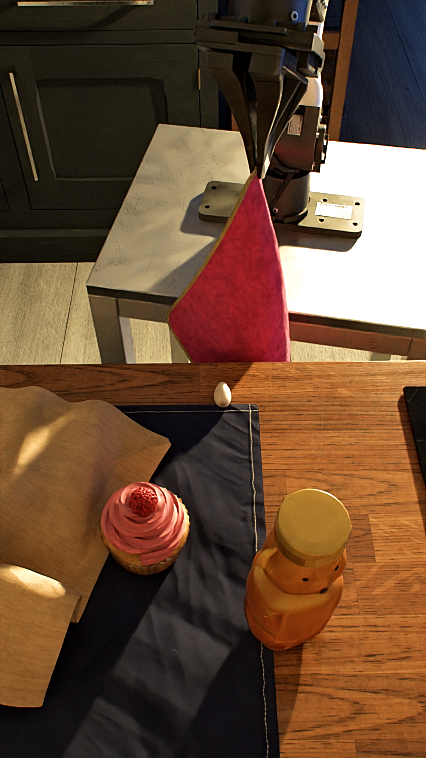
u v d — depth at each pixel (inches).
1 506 20.01
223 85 19.19
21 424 22.68
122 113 69.51
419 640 19.14
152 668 18.70
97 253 81.87
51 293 79.60
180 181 35.83
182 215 34.06
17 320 76.93
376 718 17.90
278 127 21.71
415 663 18.76
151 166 36.69
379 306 30.00
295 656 18.90
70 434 21.97
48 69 65.64
